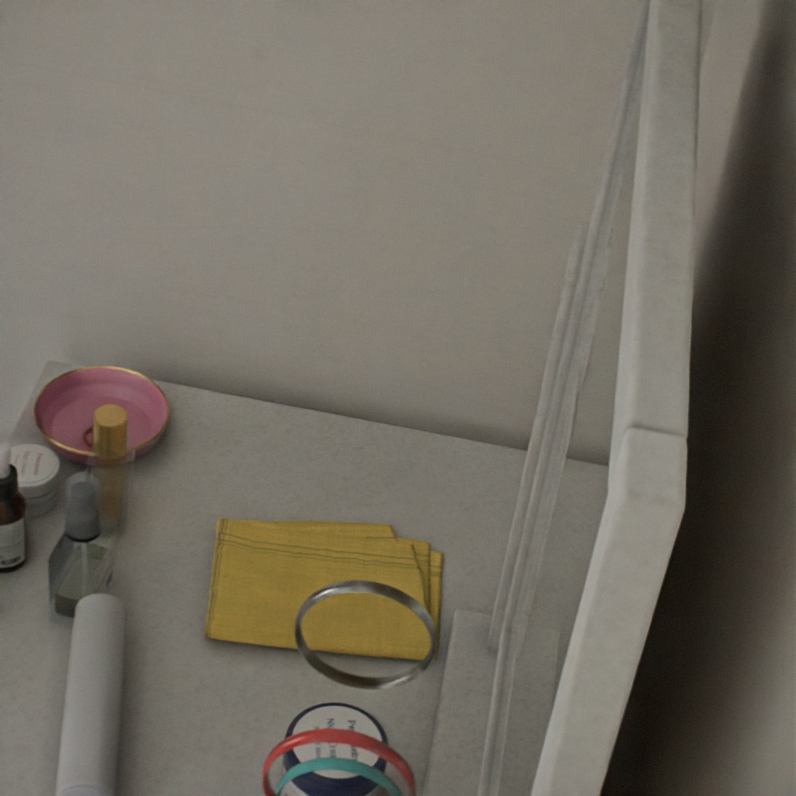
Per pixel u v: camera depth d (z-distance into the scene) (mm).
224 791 1061
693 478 812
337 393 1370
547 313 1293
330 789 1011
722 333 804
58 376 1303
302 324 1334
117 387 1323
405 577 1205
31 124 1261
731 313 786
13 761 1061
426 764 1095
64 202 1299
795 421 581
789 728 502
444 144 1218
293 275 1307
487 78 1182
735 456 697
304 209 1270
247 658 1144
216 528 1223
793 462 571
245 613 1156
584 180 1219
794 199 668
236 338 1352
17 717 1086
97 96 1238
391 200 1253
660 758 751
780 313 652
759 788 529
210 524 1236
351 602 1181
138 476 1265
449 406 1361
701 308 904
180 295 1335
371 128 1220
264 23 1183
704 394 828
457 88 1190
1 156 1282
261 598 1173
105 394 1321
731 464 704
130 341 1371
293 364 1359
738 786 563
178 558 1207
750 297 736
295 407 1344
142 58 1214
